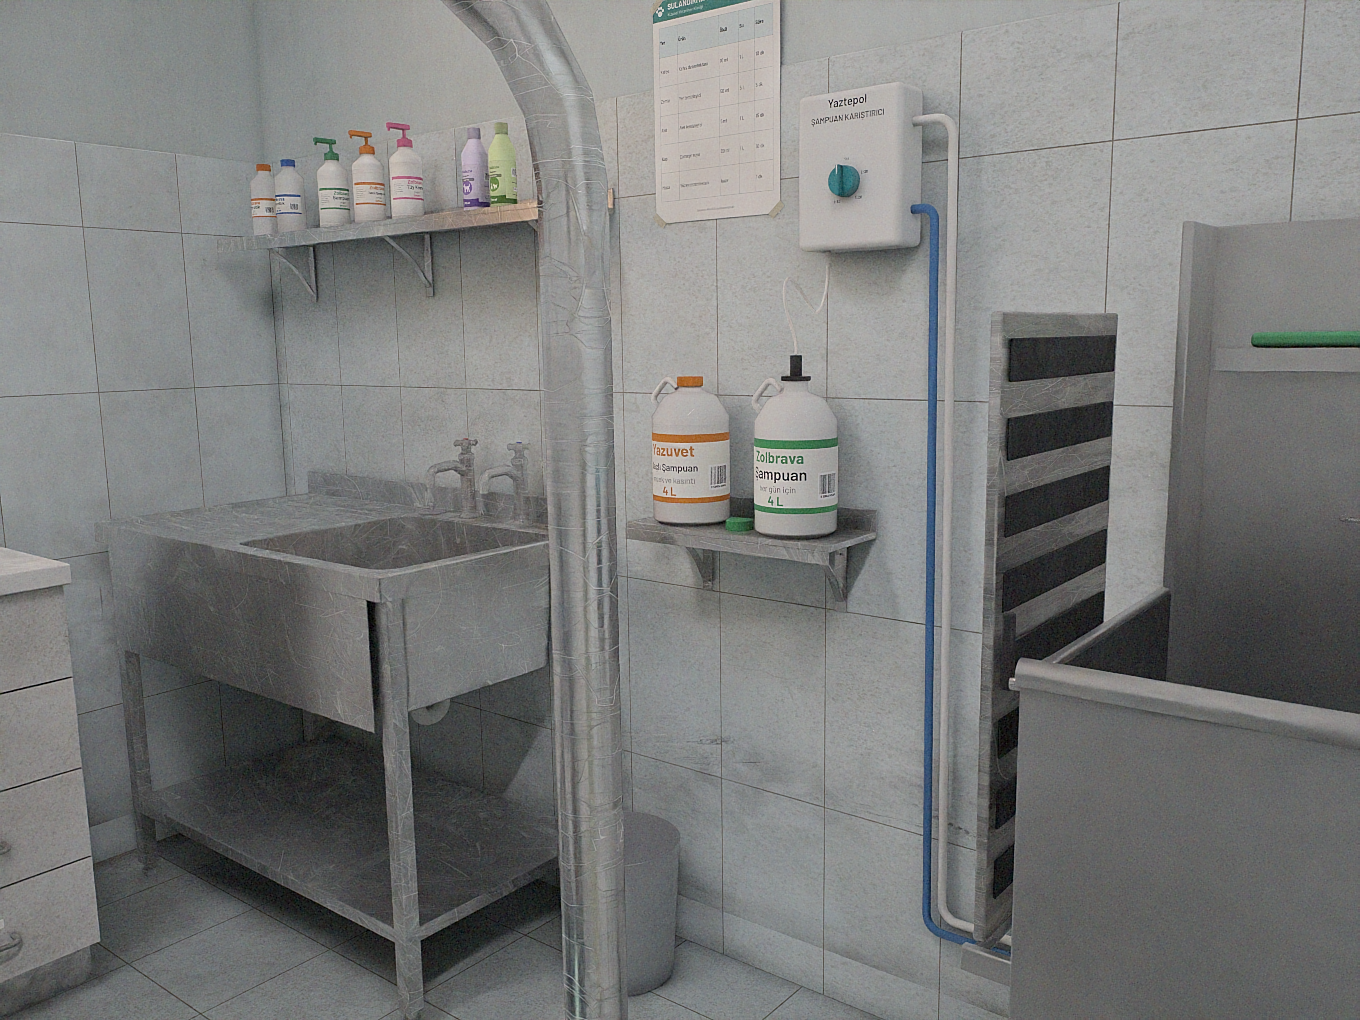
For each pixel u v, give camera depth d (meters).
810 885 2.262
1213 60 1.616
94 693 2.864
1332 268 1.524
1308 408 1.565
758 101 2.092
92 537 2.827
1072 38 1.732
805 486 1.974
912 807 2.091
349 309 2.948
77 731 2.254
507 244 2.553
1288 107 1.566
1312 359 1.450
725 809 2.374
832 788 2.197
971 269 1.882
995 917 1.400
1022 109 1.794
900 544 2.033
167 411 2.949
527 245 2.515
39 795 2.208
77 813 2.269
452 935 2.528
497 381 2.634
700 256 2.224
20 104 2.621
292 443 3.193
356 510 2.849
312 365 3.083
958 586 1.973
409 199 2.553
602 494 0.394
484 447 2.693
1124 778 1.142
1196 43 1.627
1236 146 1.612
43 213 2.672
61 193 2.700
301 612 2.197
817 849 2.239
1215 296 1.619
